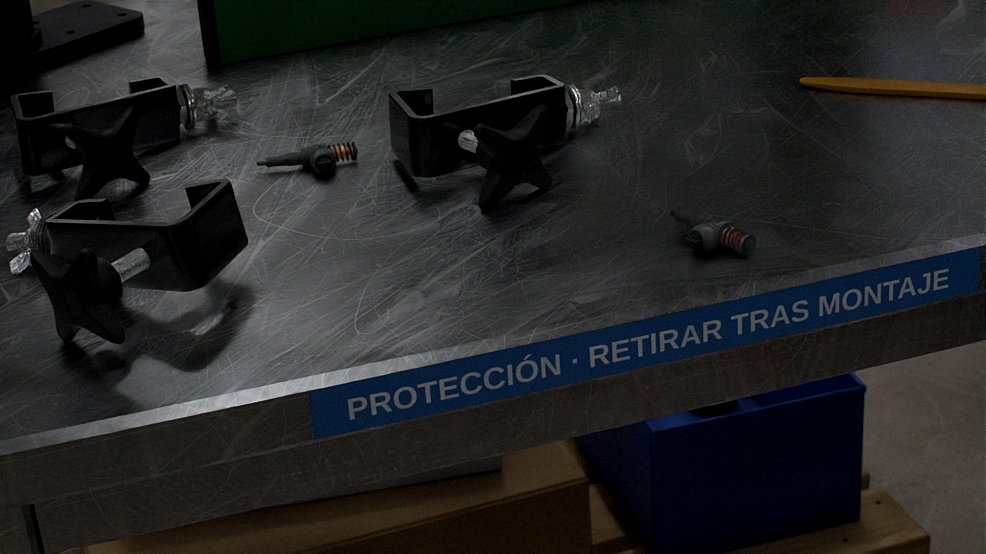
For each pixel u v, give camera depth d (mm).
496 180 833
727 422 1651
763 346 808
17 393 708
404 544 1563
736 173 861
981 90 932
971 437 2142
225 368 716
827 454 1700
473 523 1581
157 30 1132
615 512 1789
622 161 883
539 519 1606
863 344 826
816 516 1727
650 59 1017
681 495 1670
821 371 824
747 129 911
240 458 709
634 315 740
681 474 1660
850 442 1702
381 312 752
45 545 733
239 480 750
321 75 1030
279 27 1061
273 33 1061
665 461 1649
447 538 1577
